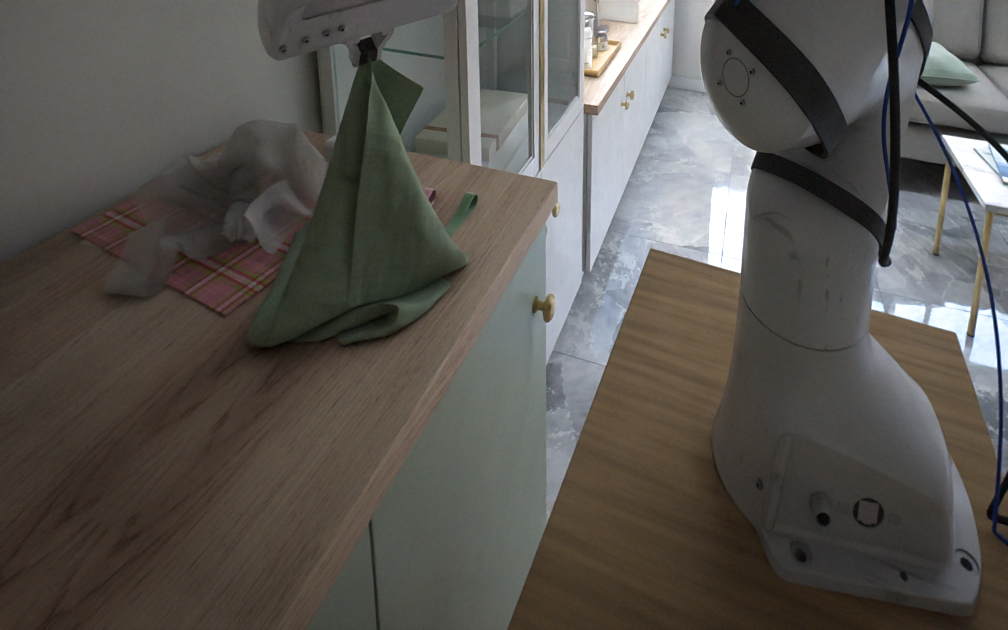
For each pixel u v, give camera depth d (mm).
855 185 427
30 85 684
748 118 349
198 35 889
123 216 741
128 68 791
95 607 372
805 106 329
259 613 372
